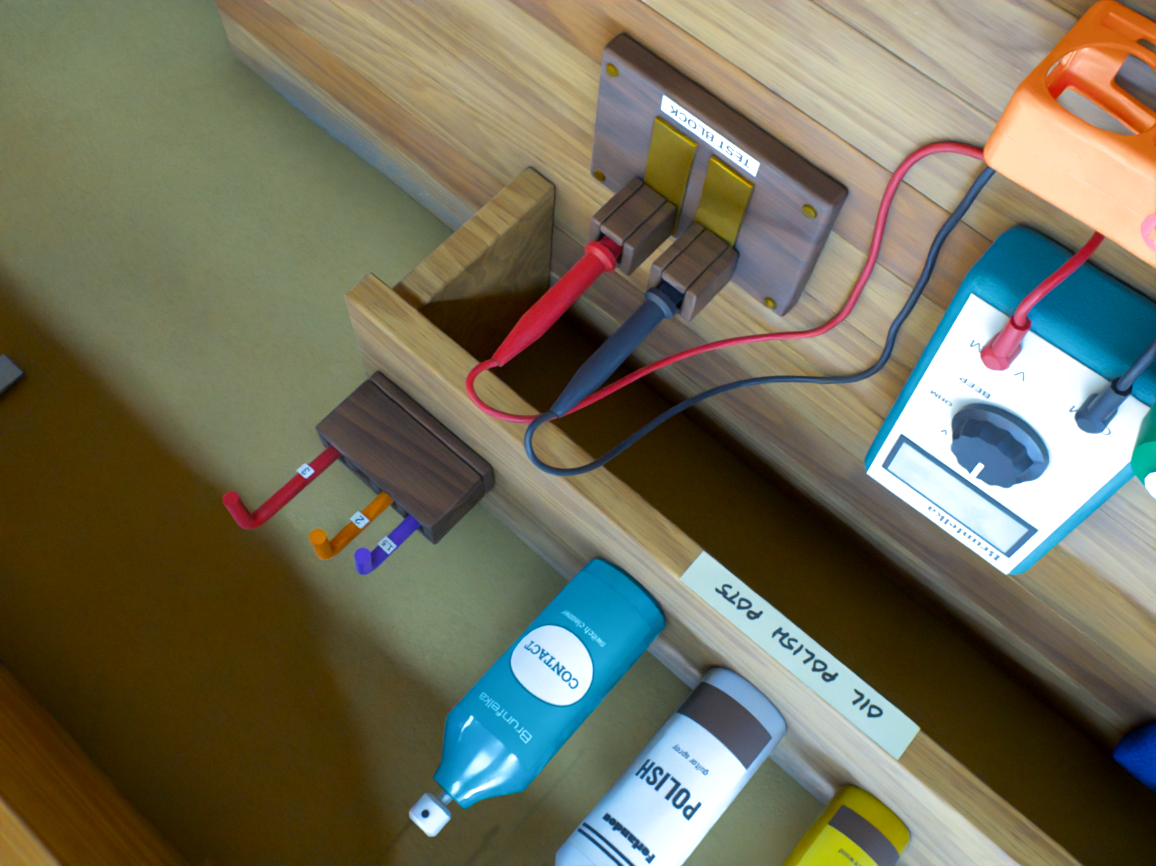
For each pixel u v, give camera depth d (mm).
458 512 593
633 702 630
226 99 794
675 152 475
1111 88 322
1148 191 284
